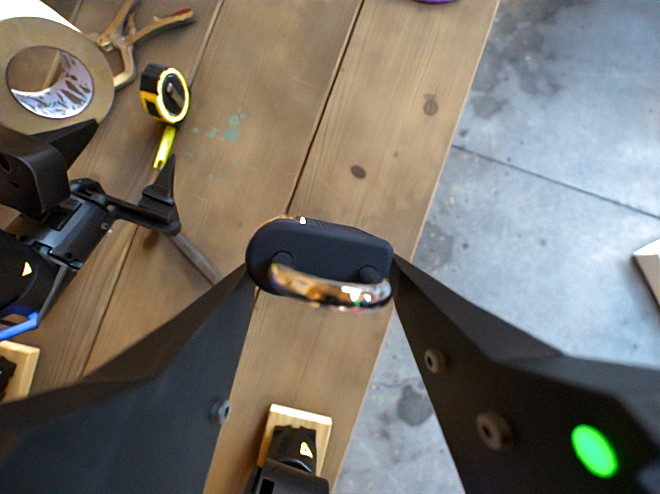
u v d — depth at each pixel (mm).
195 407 65
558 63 1253
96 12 364
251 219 355
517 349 55
